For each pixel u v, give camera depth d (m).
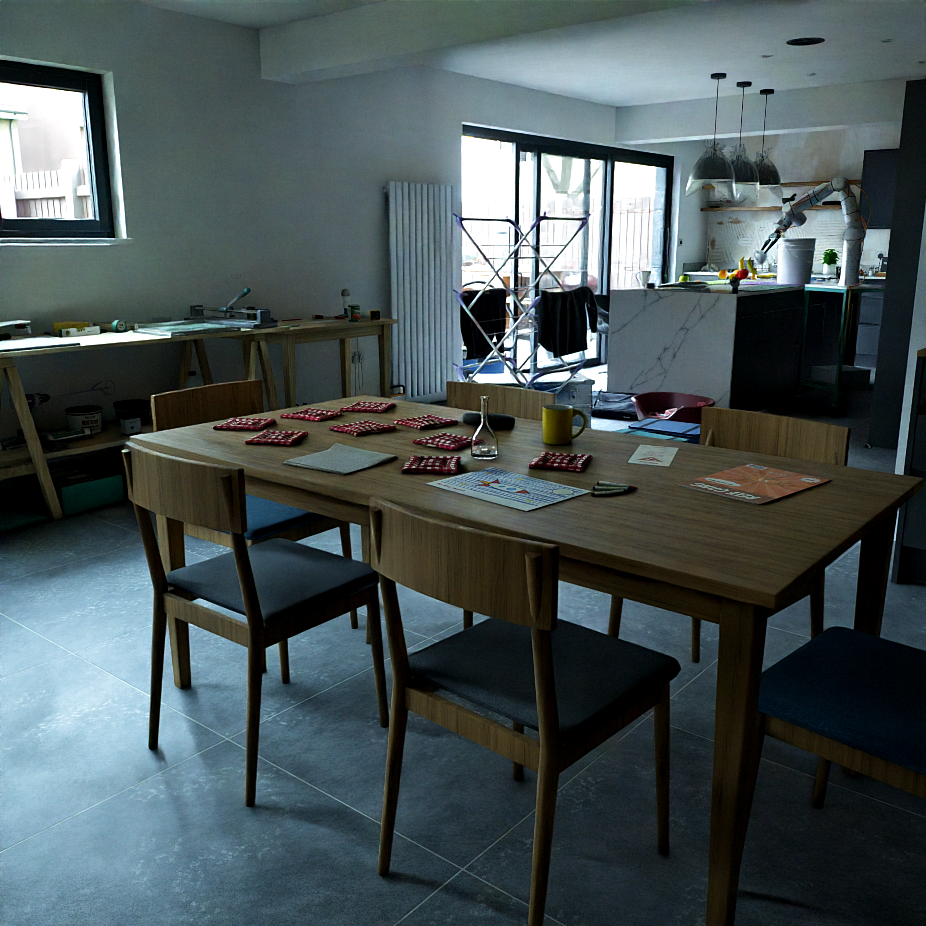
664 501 1.870
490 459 2.227
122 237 5.076
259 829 2.015
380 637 2.369
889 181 9.039
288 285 5.982
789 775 2.219
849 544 1.656
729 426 2.594
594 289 11.182
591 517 1.762
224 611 3.196
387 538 1.670
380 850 1.860
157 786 2.173
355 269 6.424
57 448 4.352
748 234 10.377
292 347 5.420
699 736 2.393
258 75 5.562
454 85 6.935
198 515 1.991
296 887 1.834
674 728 2.432
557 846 1.959
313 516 2.815
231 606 2.135
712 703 2.563
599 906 1.782
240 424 2.600
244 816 2.060
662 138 8.498
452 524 1.538
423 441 2.380
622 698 1.679
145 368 5.262
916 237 5.380
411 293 6.774
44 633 3.017
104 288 4.996
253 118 5.580
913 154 5.311
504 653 1.838
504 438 2.463
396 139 6.546
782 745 2.350
